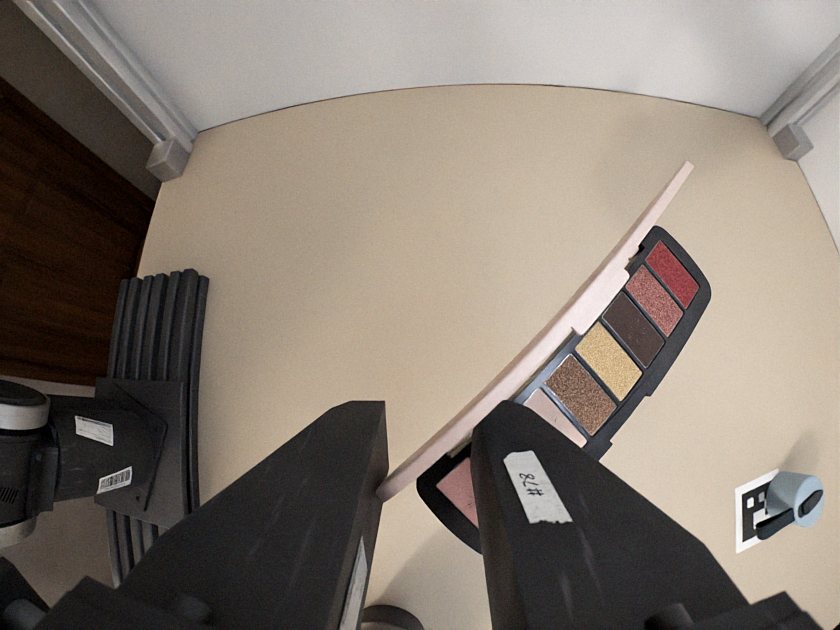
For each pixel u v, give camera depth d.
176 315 0.266
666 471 0.210
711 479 0.200
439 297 0.271
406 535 0.223
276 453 0.069
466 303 0.267
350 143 0.326
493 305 0.264
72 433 0.152
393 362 0.261
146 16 0.199
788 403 0.202
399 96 0.340
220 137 0.357
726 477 0.198
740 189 0.268
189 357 0.267
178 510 0.208
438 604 0.204
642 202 0.275
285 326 0.278
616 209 0.276
